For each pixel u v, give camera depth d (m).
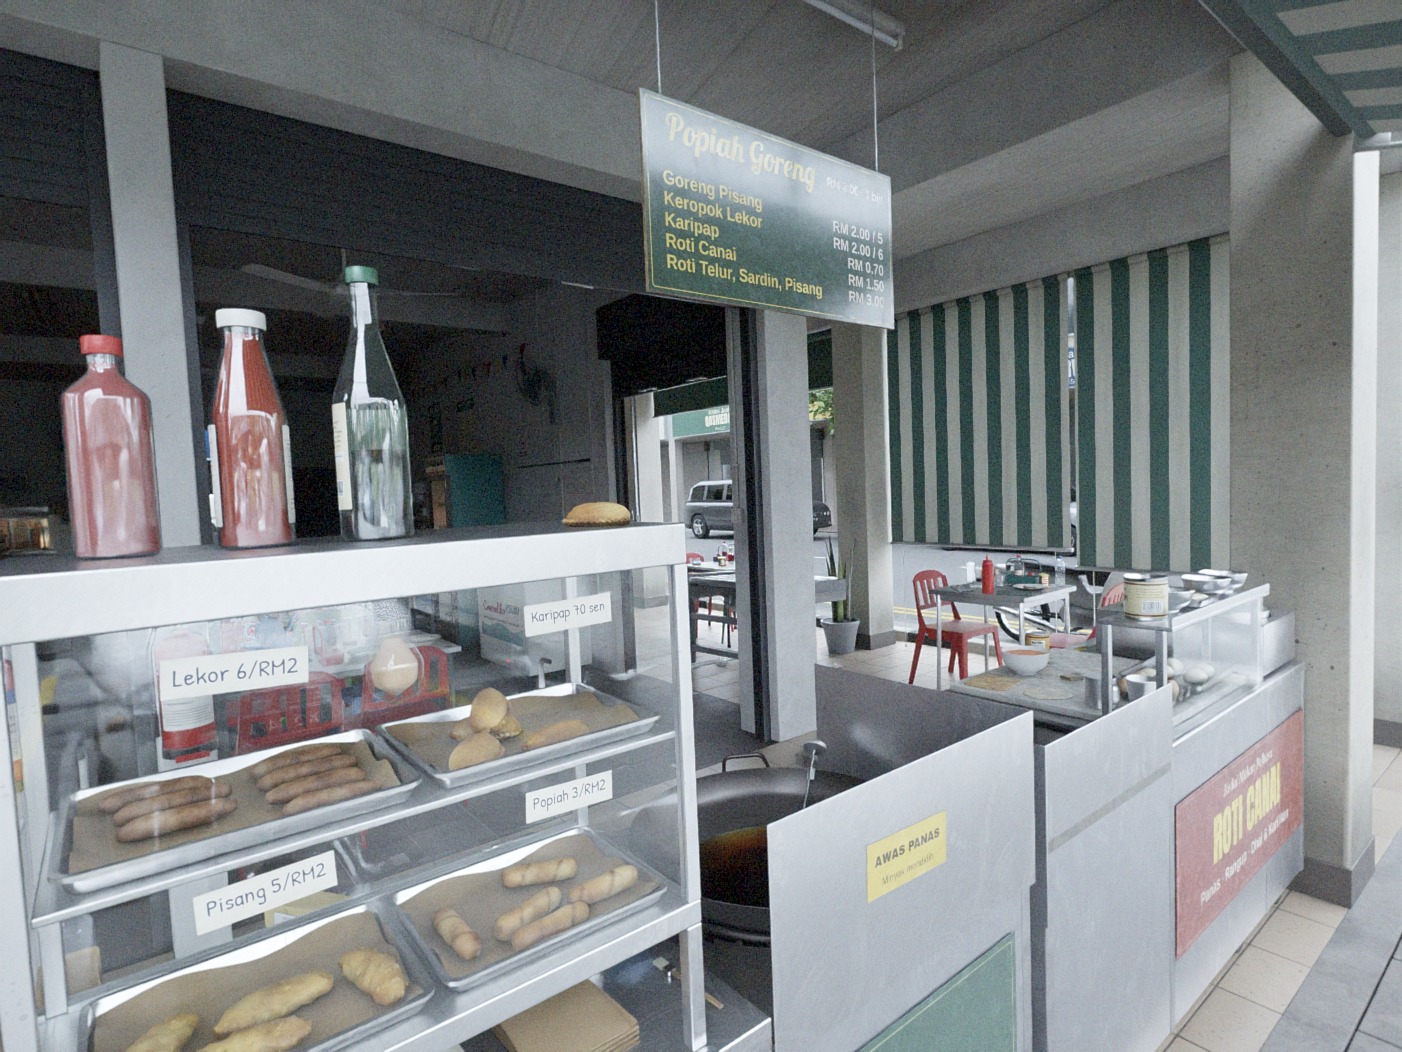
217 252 5.481
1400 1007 2.095
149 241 2.388
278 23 2.600
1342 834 2.566
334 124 2.891
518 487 7.457
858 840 1.080
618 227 3.781
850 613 6.706
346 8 2.735
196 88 2.603
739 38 3.112
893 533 6.804
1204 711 2.069
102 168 2.491
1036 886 1.454
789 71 3.377
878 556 6.742
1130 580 1.930
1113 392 5.251
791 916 0.997
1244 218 2.665
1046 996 1.462
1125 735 1.644
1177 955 1.874
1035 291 5.633
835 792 1.665
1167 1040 2.007
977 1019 1.299
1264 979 2.229
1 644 0.526
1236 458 2.733
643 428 9.451
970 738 1.258
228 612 0.610
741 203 1.901
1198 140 4.271
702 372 5.186
